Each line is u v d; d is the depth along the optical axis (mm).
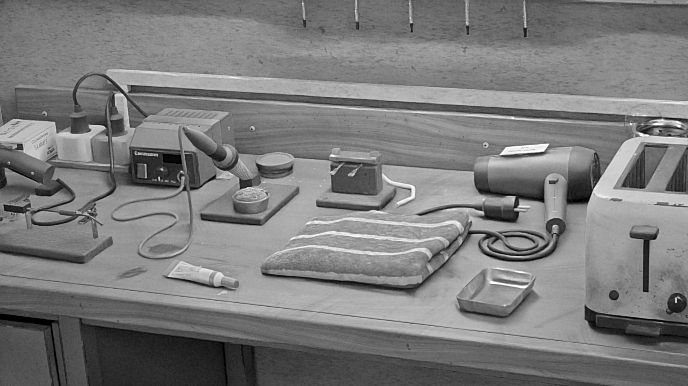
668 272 1857
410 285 2072
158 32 2667
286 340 2035
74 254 2239
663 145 2032
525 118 2443
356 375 2774
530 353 1902
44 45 2768
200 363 2701
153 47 2682
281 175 2536
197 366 2690
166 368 2579
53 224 2391
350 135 2571
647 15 2329
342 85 2549
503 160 2379
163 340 2560
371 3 2494
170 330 2173
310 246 2166
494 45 2440
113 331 2398
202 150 2291
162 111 2614
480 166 2393
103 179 2584
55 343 2256
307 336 2020
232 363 2790
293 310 2043
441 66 2488
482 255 2180
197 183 2498
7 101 2845
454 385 2702
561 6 2375
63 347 2253
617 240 1868
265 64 2610
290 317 2023
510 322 1969
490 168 2384
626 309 1896
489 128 2470
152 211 2426
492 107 2480
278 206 2388
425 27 2474
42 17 2747
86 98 2746
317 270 2122
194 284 2144
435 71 2495
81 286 2162
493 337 1931
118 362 2421
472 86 2480
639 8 2329
